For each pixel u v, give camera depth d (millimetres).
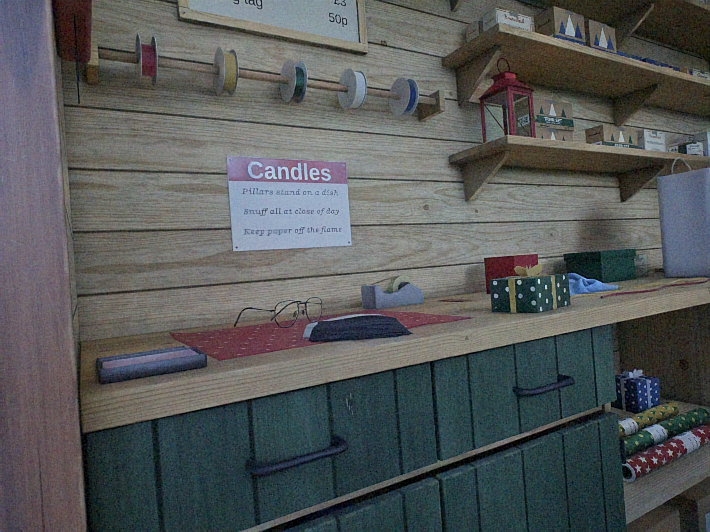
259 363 542
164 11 986
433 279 1312
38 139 311
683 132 2027
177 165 986
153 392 472
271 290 1077
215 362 568
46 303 309
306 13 1137
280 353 598
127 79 946
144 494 478
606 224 1723
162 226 967
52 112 316
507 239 1464
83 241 895
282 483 550
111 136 927
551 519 777
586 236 1662
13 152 304
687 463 1117
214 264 1015
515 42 1240
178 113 992
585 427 830
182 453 497
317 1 1154
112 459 465
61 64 890
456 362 690
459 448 686
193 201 999
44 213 311
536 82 1543
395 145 1267
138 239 943
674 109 1973
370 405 614
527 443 771
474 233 1397
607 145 1489
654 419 1344
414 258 1283
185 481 498
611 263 1395
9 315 299
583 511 818
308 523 577
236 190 1043
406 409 642
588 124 1695
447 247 1342
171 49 990
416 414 650
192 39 1013
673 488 1009
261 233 1067
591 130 1514
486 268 1291
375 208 1227
